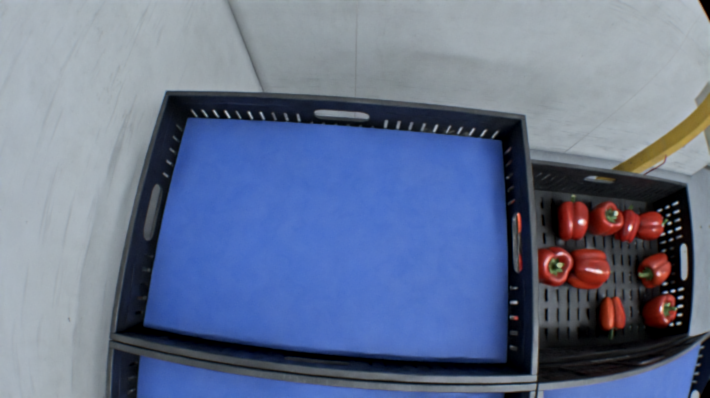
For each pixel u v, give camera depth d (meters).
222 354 0.415
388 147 0.563
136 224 0.468
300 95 0.520
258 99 0.527
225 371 0.406
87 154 0.483
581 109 1.294
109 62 0.503
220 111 0.570
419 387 0.401
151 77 0.637
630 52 0.914
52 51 0.365
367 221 0.528
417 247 0.516
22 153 0.343
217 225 0.526
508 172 0.550
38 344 0.364
